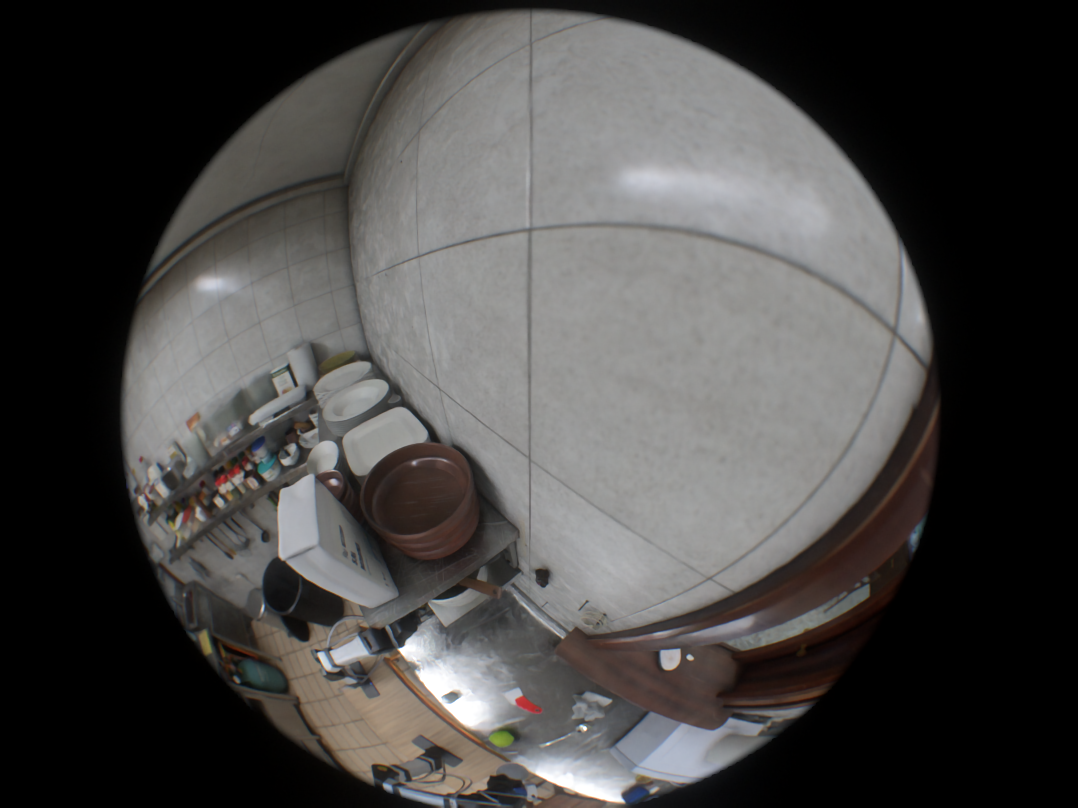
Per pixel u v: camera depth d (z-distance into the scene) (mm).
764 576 81
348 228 658
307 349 725
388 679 384
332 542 168
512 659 558
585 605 332
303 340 758
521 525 351
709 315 77
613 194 77
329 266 696
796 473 62
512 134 82
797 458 61
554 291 132
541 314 148
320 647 663
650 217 73
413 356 402
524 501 297
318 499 193
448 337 261
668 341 97
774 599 59
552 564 338
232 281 319
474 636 632
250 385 590
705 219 56
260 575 676
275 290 538
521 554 443
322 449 410
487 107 71
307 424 796
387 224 283
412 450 384
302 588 725
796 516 63
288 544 126
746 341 69
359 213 431
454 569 305
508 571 520
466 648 583
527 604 742
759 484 81
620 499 165
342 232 649
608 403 140
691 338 88
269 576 673
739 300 64
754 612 70
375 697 280
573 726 282
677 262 76
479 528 371
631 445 139
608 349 124
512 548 432
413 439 474
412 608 255
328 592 989
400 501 332
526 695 421
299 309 679
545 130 70
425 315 289
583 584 291
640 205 72
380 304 486
